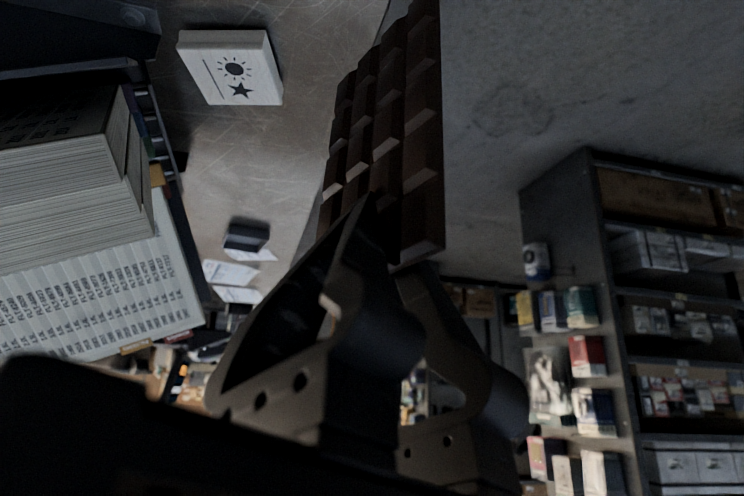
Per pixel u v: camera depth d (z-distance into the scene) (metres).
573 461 1.972
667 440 1.846
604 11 1.514
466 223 3.409
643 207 2.292
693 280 2.587
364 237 0.115
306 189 0.672
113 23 0.373
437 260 4.368
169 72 0.433
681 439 1.865
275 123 0.508
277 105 0.476
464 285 4.935
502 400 0.103
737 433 2.297
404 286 0.134
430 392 4.425
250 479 0.057
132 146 0.300
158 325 0.574
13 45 0.345
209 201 0.730
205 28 0.378
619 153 2.368
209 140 0.549
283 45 0.393
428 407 4.369
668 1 1.466
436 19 0.162
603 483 1.786
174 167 0.499
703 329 2.117
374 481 0.072
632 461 1.792
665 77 1.806
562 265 2.353
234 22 0.370
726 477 1.872
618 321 1.982
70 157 0.188
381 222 0.137
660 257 2.192
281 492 0.059
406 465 0.107
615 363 1.935
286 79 0.436
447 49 1.708
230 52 0.368
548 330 2.231
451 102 2.015
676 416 1.992
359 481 0.070
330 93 0.453
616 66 1.758
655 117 2.060
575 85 1.874
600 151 2.357
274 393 0.082
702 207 2.405
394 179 0.143
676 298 2.117
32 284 0.485
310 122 0.504
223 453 0.056
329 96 0.458
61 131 0.199
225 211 0.769
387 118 0.160
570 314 2.111
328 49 0.395
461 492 0.094
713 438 1.907
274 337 0.111
